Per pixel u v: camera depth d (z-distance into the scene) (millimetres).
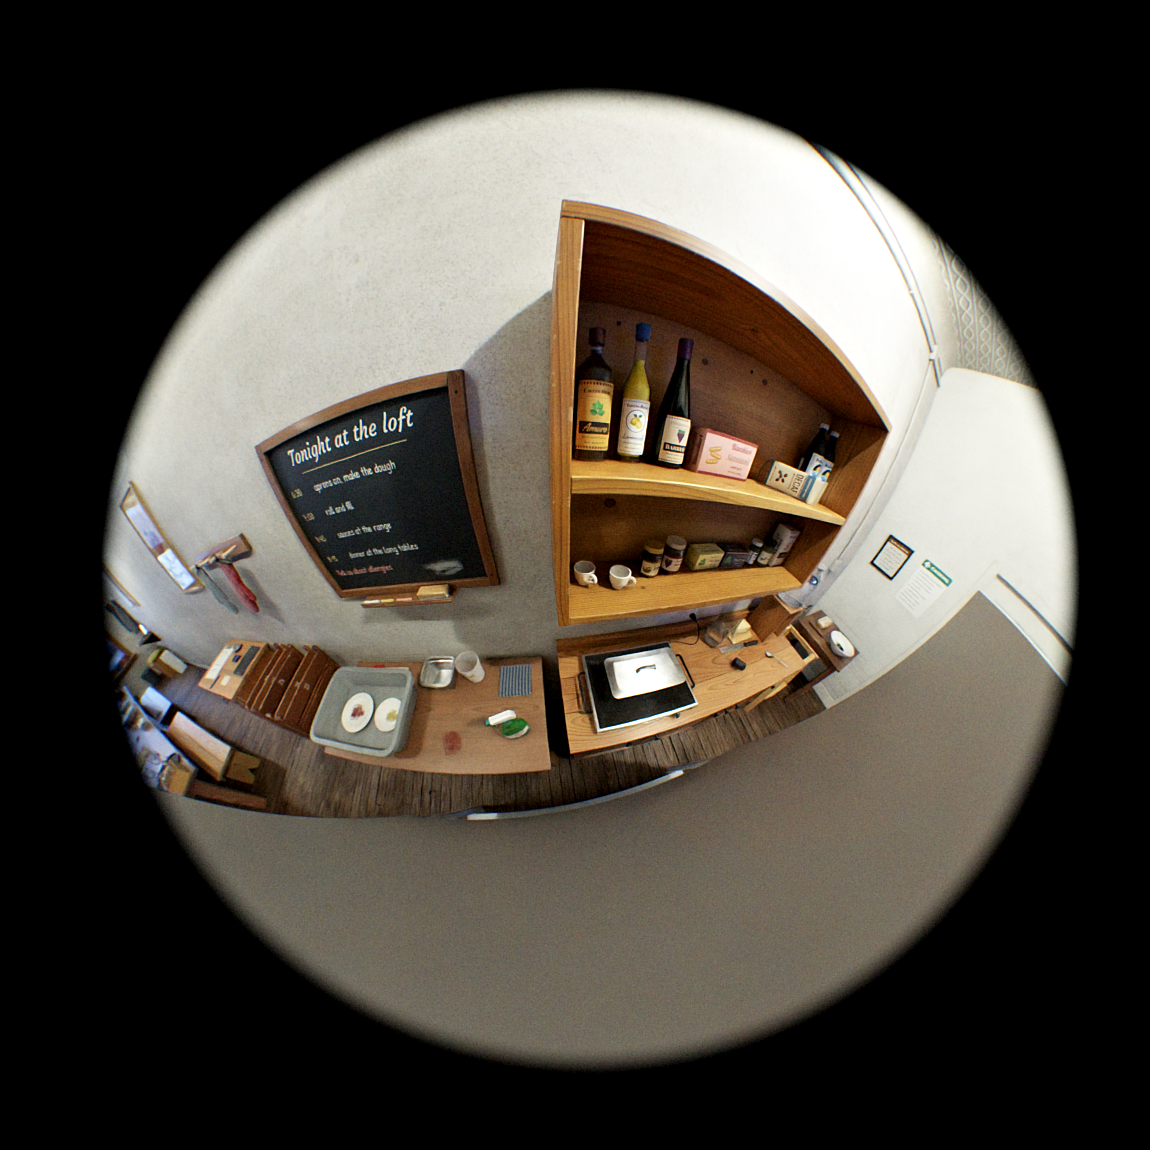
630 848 181
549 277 208
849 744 142
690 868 100
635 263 136
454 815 640
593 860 166
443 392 320
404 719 615
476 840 265
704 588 650
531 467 493
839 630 1369
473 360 299
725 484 406
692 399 420
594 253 122
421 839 223
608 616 550
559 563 405
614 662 831
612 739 725
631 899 79
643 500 601
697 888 71
